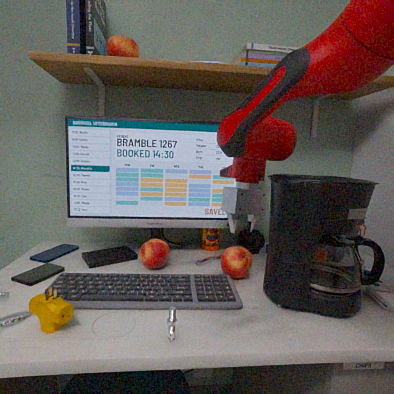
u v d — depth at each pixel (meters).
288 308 0.565
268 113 0.475
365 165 0.964
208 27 0.913
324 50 0.385
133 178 0.789
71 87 0.900
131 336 0.460
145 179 0.793
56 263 0.760
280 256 0.552
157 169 0.792
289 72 0.413
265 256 0.877
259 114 0.478
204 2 0.901
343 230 0.528
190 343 0.447
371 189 0.503
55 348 0.424
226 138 0.546
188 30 0.909
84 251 0.865
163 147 0.784
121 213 0.801
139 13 0.887
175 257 0.843
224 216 0.831
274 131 0.550
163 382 0.647
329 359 0.444
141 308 0.541
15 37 0.864
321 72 0.393
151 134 0.776
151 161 0.787
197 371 1.060
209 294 0.578
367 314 0.552
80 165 0.770
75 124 0.752
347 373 0.481
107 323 0.493
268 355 0.432
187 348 0.435
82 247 0.902
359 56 0.361
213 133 0.792
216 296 0.579
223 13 0.911
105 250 0.836
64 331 0.466
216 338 0.462
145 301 0.551
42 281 0.648
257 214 0.717
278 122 0.564
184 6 0.897
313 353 0.439
